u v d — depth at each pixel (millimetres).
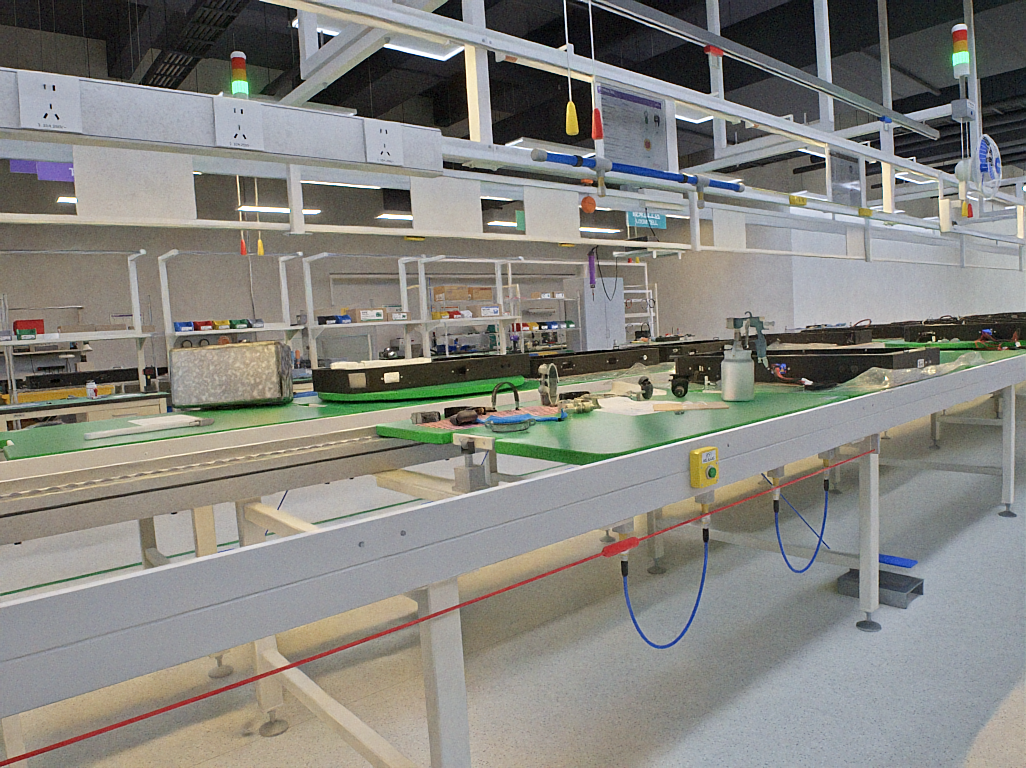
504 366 3269
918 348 2501
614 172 1952
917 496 3808
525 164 1738
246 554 892
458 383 3044
